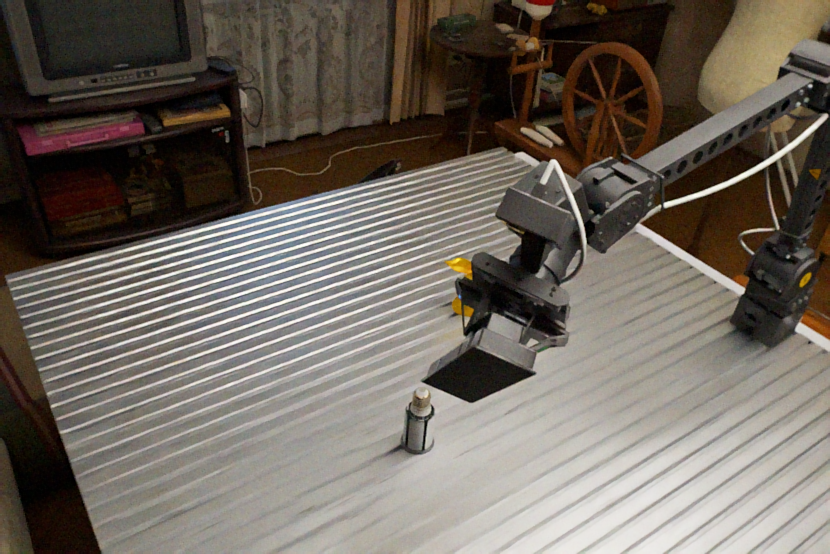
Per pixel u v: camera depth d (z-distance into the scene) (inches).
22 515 49.32
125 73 94.50
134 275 52.58
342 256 56.21
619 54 98.14
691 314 53.00
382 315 50.73
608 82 151.39
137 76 95.56
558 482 39.69
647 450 41.99
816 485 40.68
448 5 131.29
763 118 34.72
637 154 100.49
